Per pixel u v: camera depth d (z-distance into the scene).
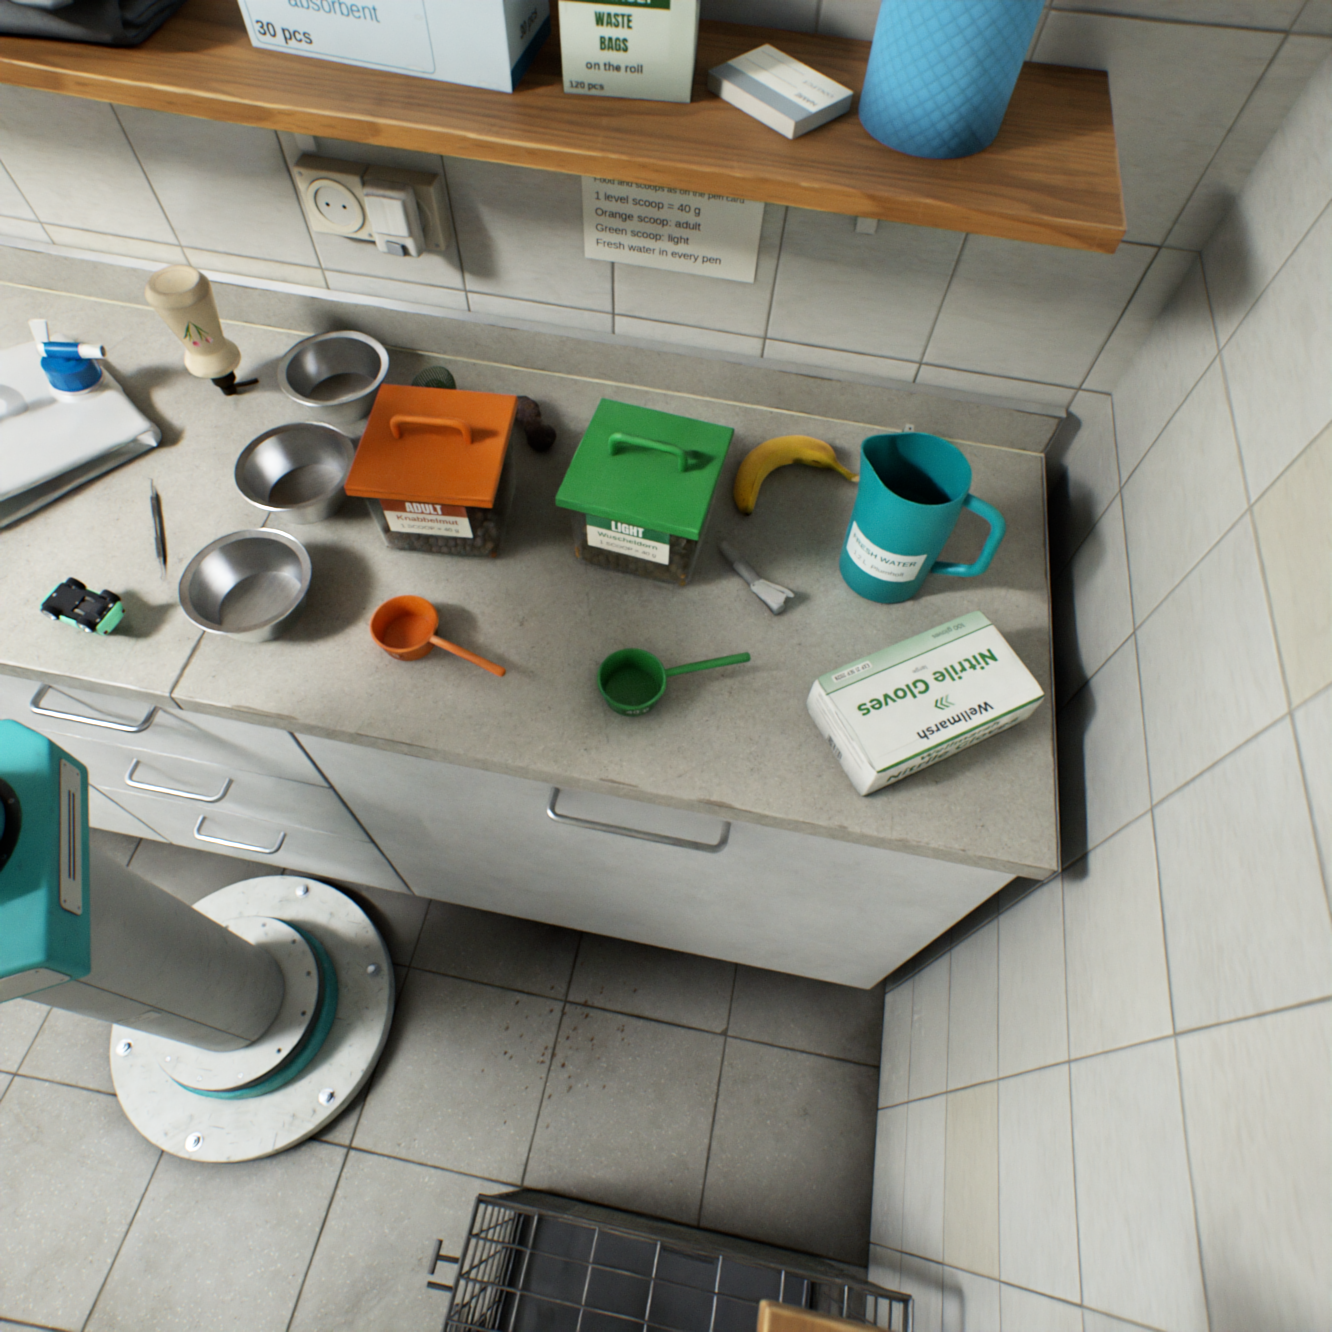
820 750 0.951
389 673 0.981
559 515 1.105
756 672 0.998
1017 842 0.906
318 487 1.112
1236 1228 0.613
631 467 0.977
